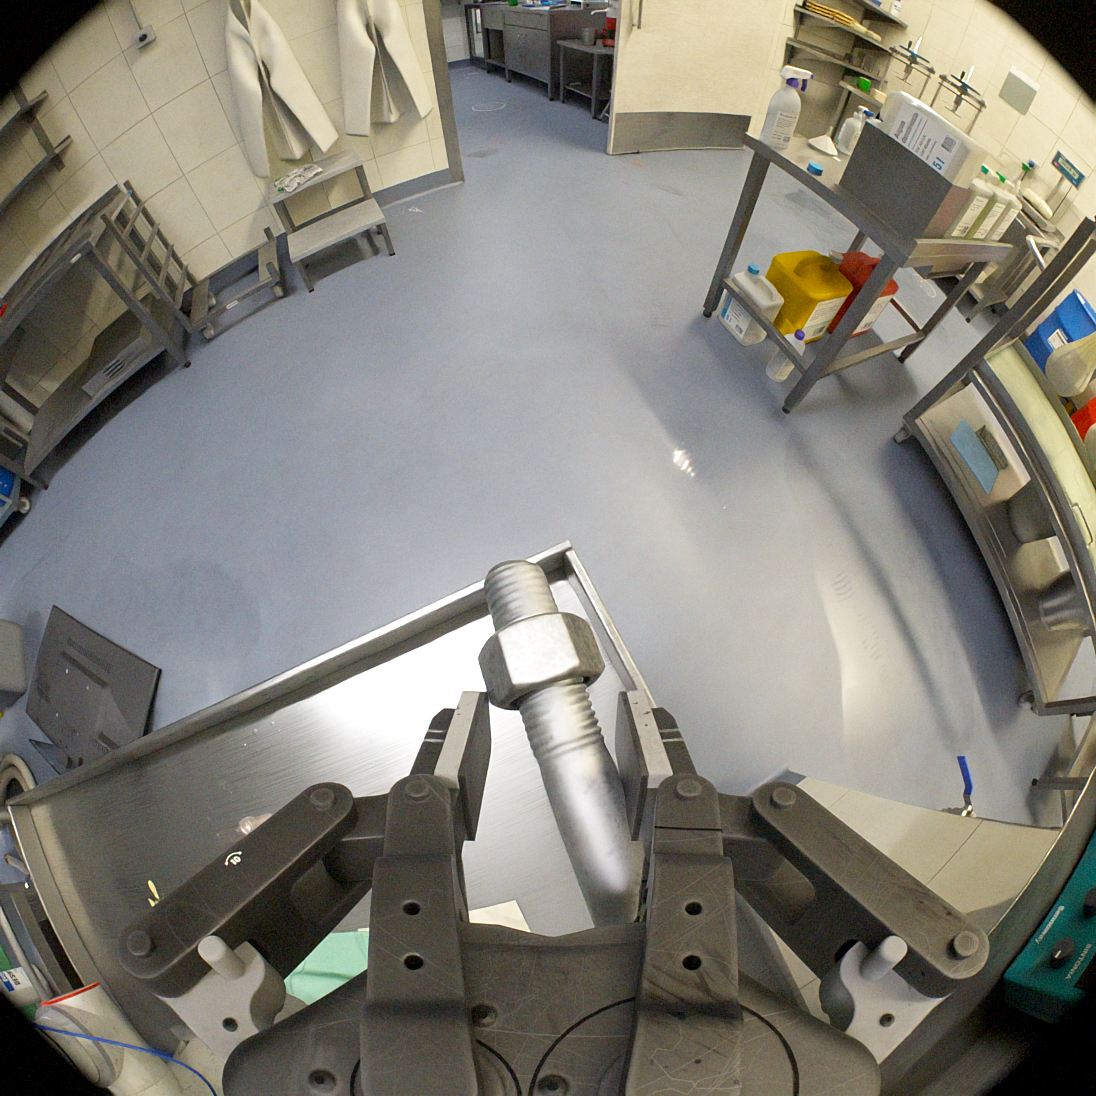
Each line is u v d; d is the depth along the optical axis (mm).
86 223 826
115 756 308
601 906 83
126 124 626
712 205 1830
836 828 59
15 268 693
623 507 1294
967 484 1135
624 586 1223
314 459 1361
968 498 1123
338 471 1345
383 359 1484
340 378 1464
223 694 1123
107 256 1097
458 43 2643
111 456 1418
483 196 1837
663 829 66
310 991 252
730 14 1064
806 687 1122
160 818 332
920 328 1315
